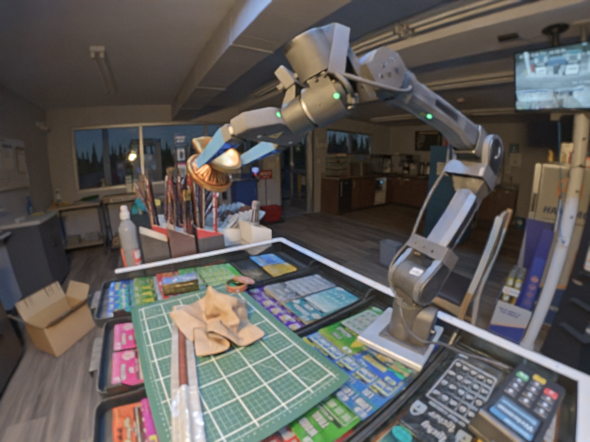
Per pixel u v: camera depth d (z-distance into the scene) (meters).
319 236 4.297
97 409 0.277
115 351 0.438
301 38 0.244
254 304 0.580
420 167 6.439
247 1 1.110
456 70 2.172
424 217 5.480
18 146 2.008
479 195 0.382
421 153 6.623
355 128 6.524
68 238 3.040
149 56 1.900
